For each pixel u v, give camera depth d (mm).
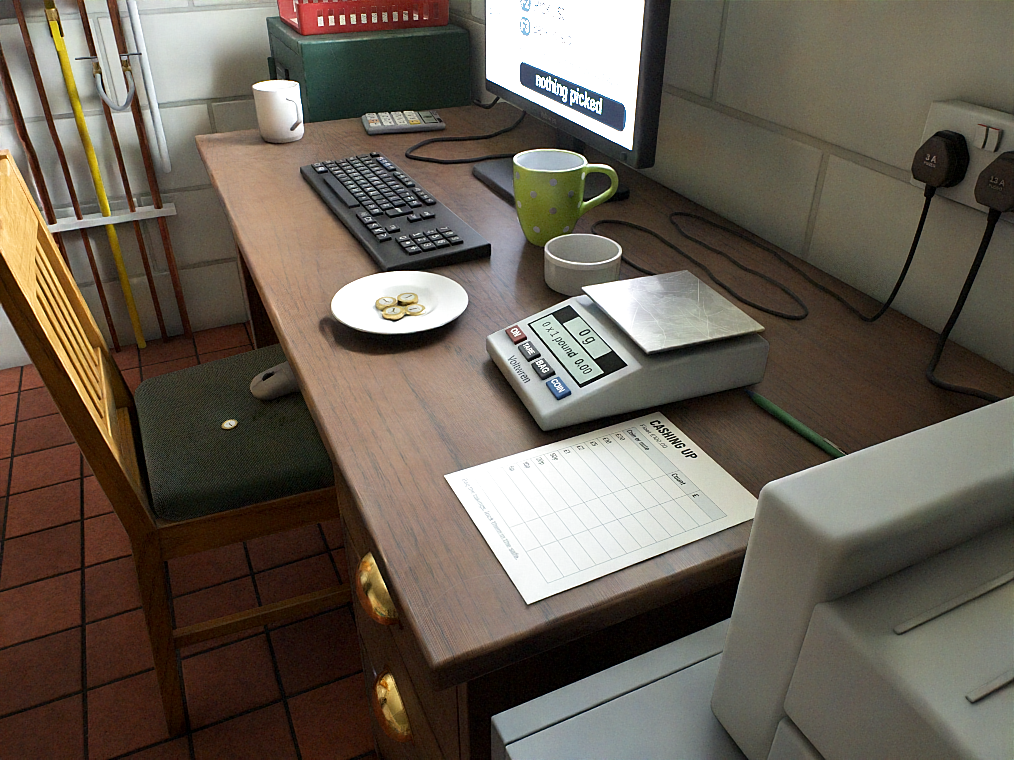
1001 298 788
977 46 751
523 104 1256
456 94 1816
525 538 579
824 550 358
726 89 1088
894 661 341
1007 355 796
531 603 528
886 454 409
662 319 739
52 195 2004
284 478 1094
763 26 999
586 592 537
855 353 810
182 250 2214
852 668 356
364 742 1233
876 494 382
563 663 577
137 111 1919
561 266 892
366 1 1703
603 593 536
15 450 1852
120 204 2085
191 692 1305
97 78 1794
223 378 1275
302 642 1395
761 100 1032
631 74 968
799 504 376
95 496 1718
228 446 1125
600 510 605
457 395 740
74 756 1204
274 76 1962
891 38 835
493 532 584
